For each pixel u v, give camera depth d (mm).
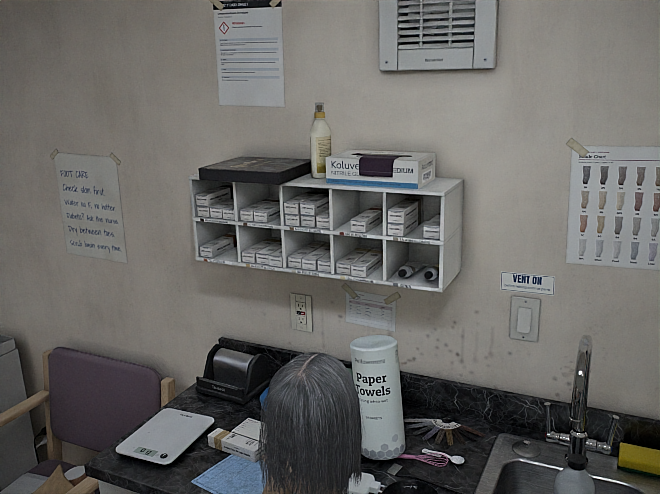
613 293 1503
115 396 2222
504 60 1468
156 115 1944
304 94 1710
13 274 2446
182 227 2019
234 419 1759
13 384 2492
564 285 1548
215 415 1782
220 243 1810
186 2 1791
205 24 1784
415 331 1759
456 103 1542
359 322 1829
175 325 2148
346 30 1612
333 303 1851
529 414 1658
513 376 1670
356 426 1207
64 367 2321
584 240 1499
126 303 2222
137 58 1917
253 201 1763
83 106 2061
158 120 1946
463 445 1612
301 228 1620
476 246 1617
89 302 2303
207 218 1747
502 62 1471
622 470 1494
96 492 2187
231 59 1777
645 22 1328
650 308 1477
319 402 1143
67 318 2379
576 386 1290
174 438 1647
